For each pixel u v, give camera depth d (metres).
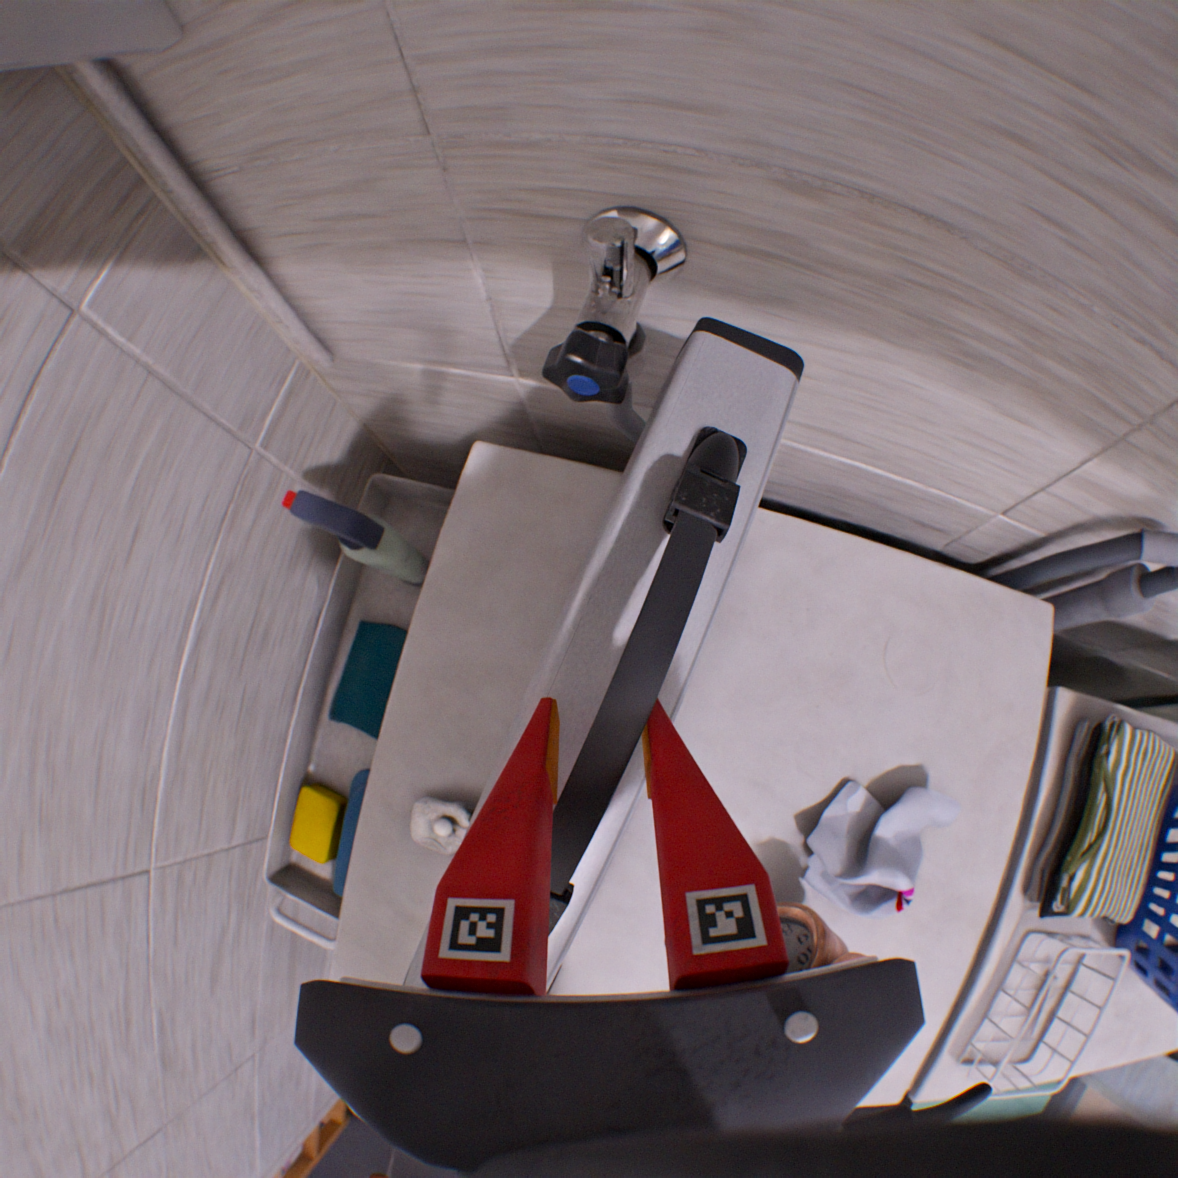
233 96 0.161
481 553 0.465
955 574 0.438
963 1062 0.336
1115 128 0.083
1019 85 0.093
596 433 0.515
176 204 0.246
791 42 0.119
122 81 0.127
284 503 0.441
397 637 0.629
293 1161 0.746
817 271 0.241
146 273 0.256
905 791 0.406
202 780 0.465
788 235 0.224
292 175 0.231
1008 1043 0.334
